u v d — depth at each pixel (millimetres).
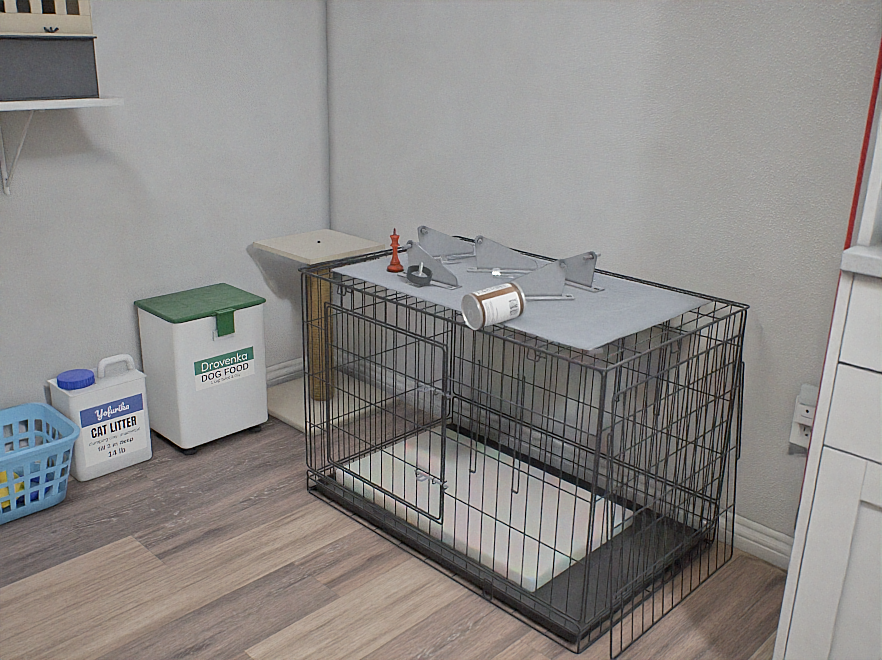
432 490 2269
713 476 2039
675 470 1816
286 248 2661
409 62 2594
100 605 1868
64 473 2296
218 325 2452
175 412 2485
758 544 2094
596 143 2188
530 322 1774
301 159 2882
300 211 2931
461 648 1764
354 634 1797
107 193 2429
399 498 2058
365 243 2748
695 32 1942
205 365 2476
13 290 2307
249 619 1835
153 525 2173
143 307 2478
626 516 2172
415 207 2710
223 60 2589
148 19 2395
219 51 2573
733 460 2104
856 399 1363
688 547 2028
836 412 1390
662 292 1994
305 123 2859
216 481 2391
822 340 1886
